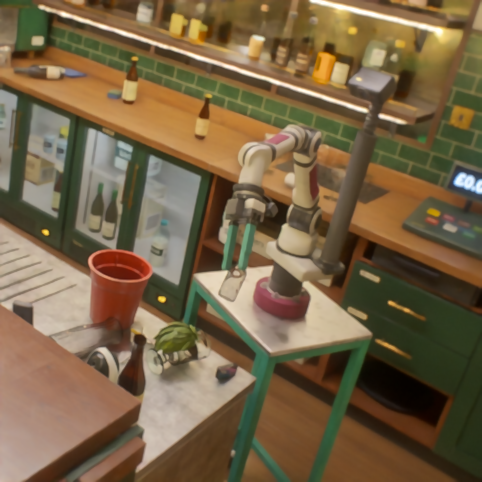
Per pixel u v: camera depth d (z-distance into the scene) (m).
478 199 2.784
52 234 3.986
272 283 2.005
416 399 3.050
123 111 3.657
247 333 1.891
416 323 2.699
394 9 2.835
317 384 3.117
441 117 3.030
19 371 1.233
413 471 2.797
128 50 4.070
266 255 3.263
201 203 3.249
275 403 3.048
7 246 2.047
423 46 3.014
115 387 1.239
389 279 2.731
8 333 1.333
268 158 1.480
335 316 2.041
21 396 1.173
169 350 1.585
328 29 3.269
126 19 4.001
